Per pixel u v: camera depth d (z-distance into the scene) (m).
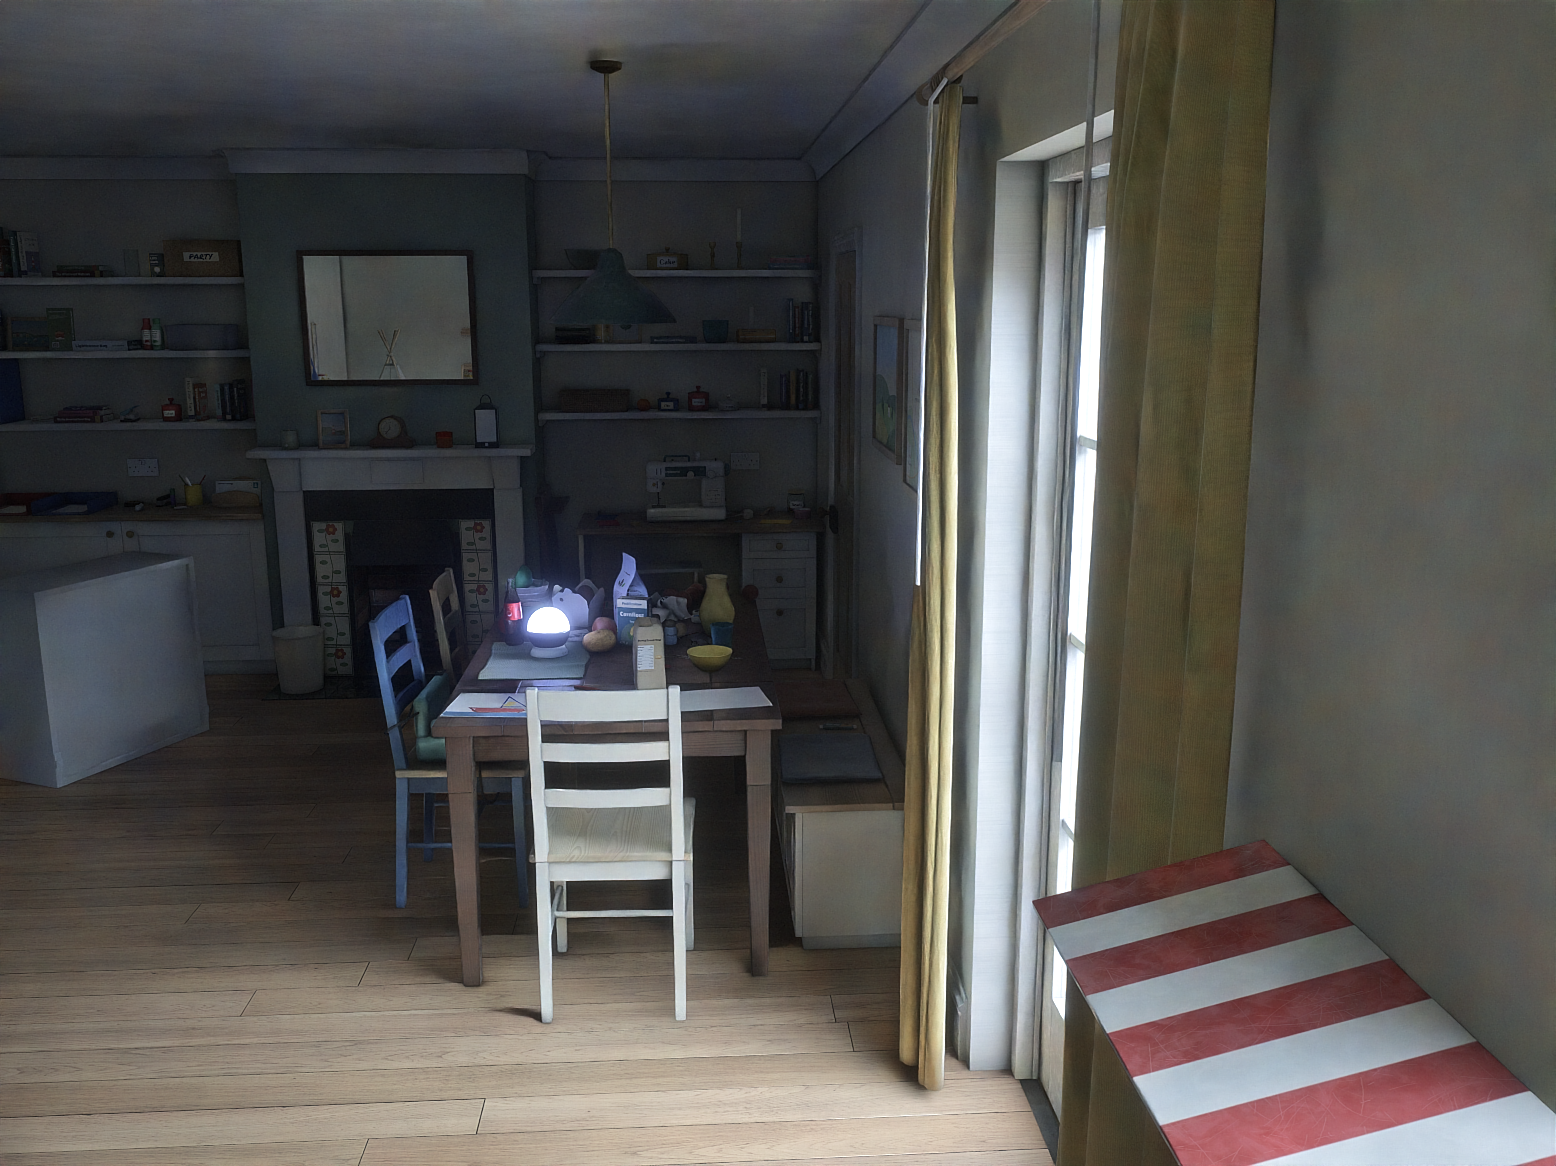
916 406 3.757
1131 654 1.561
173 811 4.867
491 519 6.453
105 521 6.341
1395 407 1.227
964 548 3.184
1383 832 1.261
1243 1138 1.009
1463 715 1.127
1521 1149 0.931
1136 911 1.361
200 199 6.429
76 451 6.634
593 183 6.531
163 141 5.725
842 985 3.625
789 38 3.475
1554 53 0.995
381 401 6.328
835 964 3.739
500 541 6.452
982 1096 3.121
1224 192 1.372
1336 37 1.327
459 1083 3.178
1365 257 1.277
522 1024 3.435
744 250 6.643
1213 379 1.411
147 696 5.485
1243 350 1.395
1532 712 1.034
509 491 6.405
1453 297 1.131
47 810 4.880
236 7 3.085
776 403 6.810
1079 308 1.654
